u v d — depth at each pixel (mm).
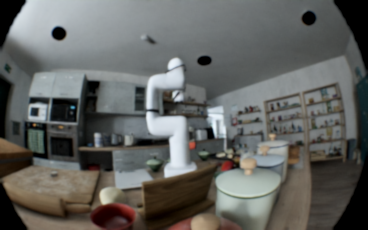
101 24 970
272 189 104
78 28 858
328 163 891
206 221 78
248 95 3452
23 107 976
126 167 1628
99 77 2065
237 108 3834
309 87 1674
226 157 812
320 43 744
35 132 769
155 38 1470
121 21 1032
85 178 344
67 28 752
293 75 2068
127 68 2203
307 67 1636
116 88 1964
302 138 1848
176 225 104
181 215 212
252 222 99
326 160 1040
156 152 1949
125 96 2043
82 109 1551
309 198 113
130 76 2465
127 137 1916
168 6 932
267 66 2111
